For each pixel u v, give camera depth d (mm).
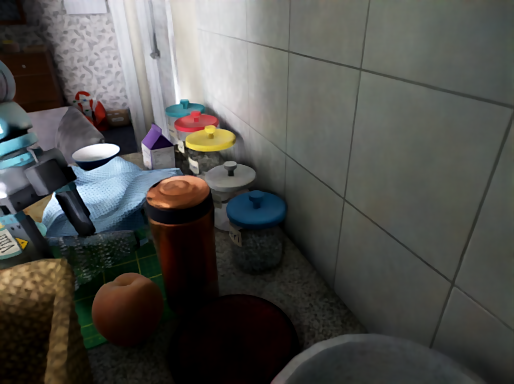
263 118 575
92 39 3570
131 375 368
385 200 336
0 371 297
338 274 449
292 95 467
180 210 352
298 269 511
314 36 391
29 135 406
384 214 341
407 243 320
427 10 252
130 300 364
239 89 654
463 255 266
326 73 384
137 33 1960
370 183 352
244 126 670
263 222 456
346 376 268
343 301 451
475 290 262
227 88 720
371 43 311
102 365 378
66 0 3240
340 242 429
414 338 337
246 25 563
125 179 665
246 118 651
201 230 374
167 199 355
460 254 268
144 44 1914
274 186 591
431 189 282
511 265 232
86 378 293
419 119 279
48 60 3277
